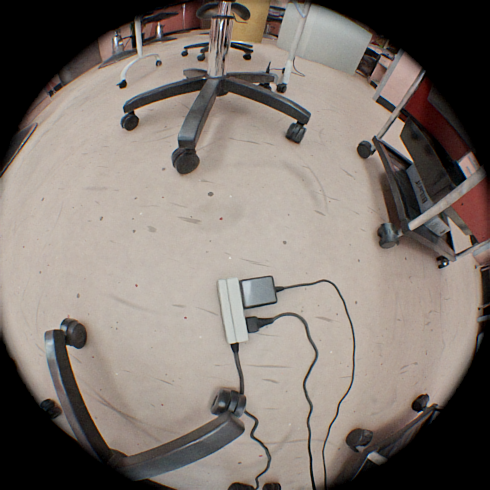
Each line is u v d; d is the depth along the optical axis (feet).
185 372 0.817
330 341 0.951
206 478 0.496
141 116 1.415
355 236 1.203
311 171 1.344
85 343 0.734
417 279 1.180
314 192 1.274
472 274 1.504
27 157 1.150
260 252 1.078
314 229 1.171
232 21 0.543
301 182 1.288
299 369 0.883
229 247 1.066
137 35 1.026
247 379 0.842
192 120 0.939
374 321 1.015
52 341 0.461
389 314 1.043
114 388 0.694
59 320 0.749
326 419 0.760
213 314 0.941
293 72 2.400
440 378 0.825
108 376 0.715
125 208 1.067
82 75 2.743
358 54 2.806
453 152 0.777
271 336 0.935
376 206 1.347
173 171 1.195
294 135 1.334
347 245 1.169
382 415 0.740
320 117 1.720
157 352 0.831
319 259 1.109
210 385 0.808
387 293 1.094
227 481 0.498
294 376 0.867
